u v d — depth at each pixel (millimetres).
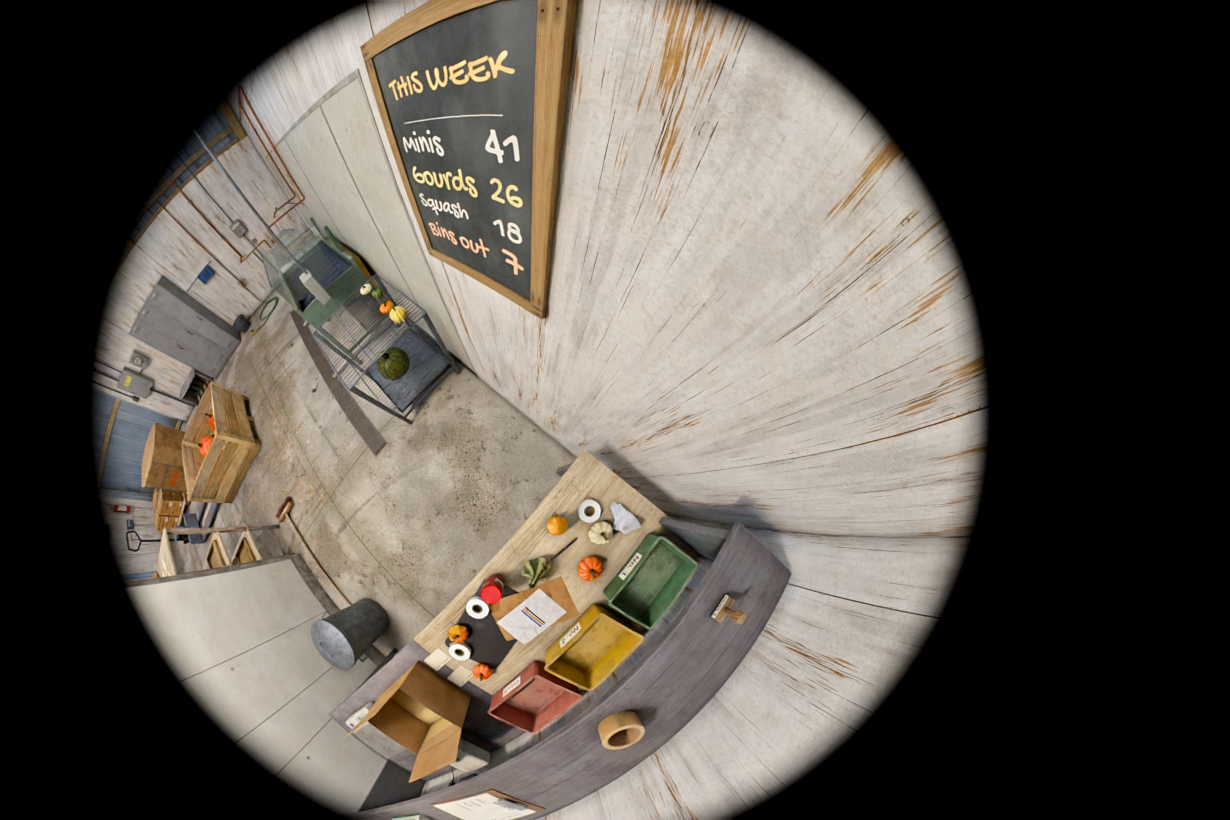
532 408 1551
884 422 135
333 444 1747
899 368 91
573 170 248
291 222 1932
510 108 176
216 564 644
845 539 276
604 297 443
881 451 151
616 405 766
